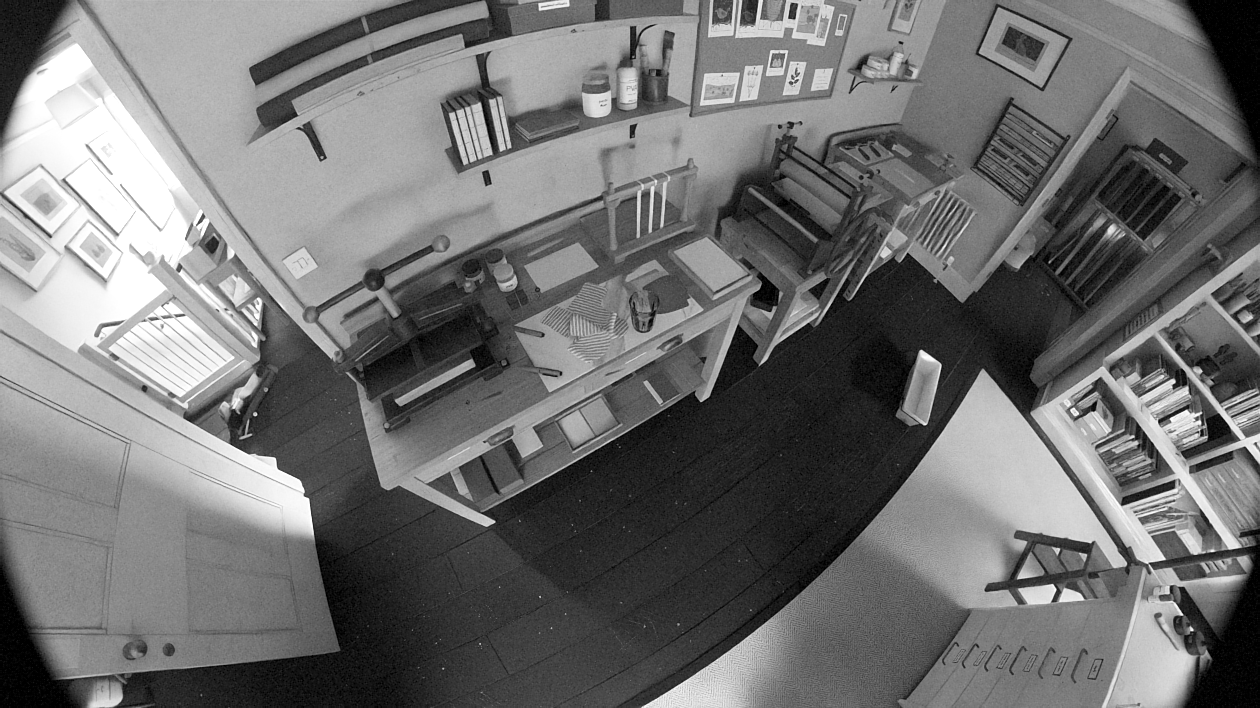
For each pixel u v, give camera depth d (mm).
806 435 1843
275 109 468
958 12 1307
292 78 463
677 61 1086
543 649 1304
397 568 1453
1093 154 1955
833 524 1581
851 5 1130
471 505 1378
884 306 2331
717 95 1270
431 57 590
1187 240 757
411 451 904
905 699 1047
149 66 300
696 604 1419
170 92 361
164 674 836
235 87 458
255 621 835
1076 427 1533
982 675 808
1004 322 2286
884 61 1394
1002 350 2129
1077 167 2102
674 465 1776
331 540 1485
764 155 1713
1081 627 591
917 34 1478
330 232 878
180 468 806
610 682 1230
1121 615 474
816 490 1681
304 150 675
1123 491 1206
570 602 1427
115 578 410
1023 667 679
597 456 1802
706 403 1968
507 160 891
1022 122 1336
